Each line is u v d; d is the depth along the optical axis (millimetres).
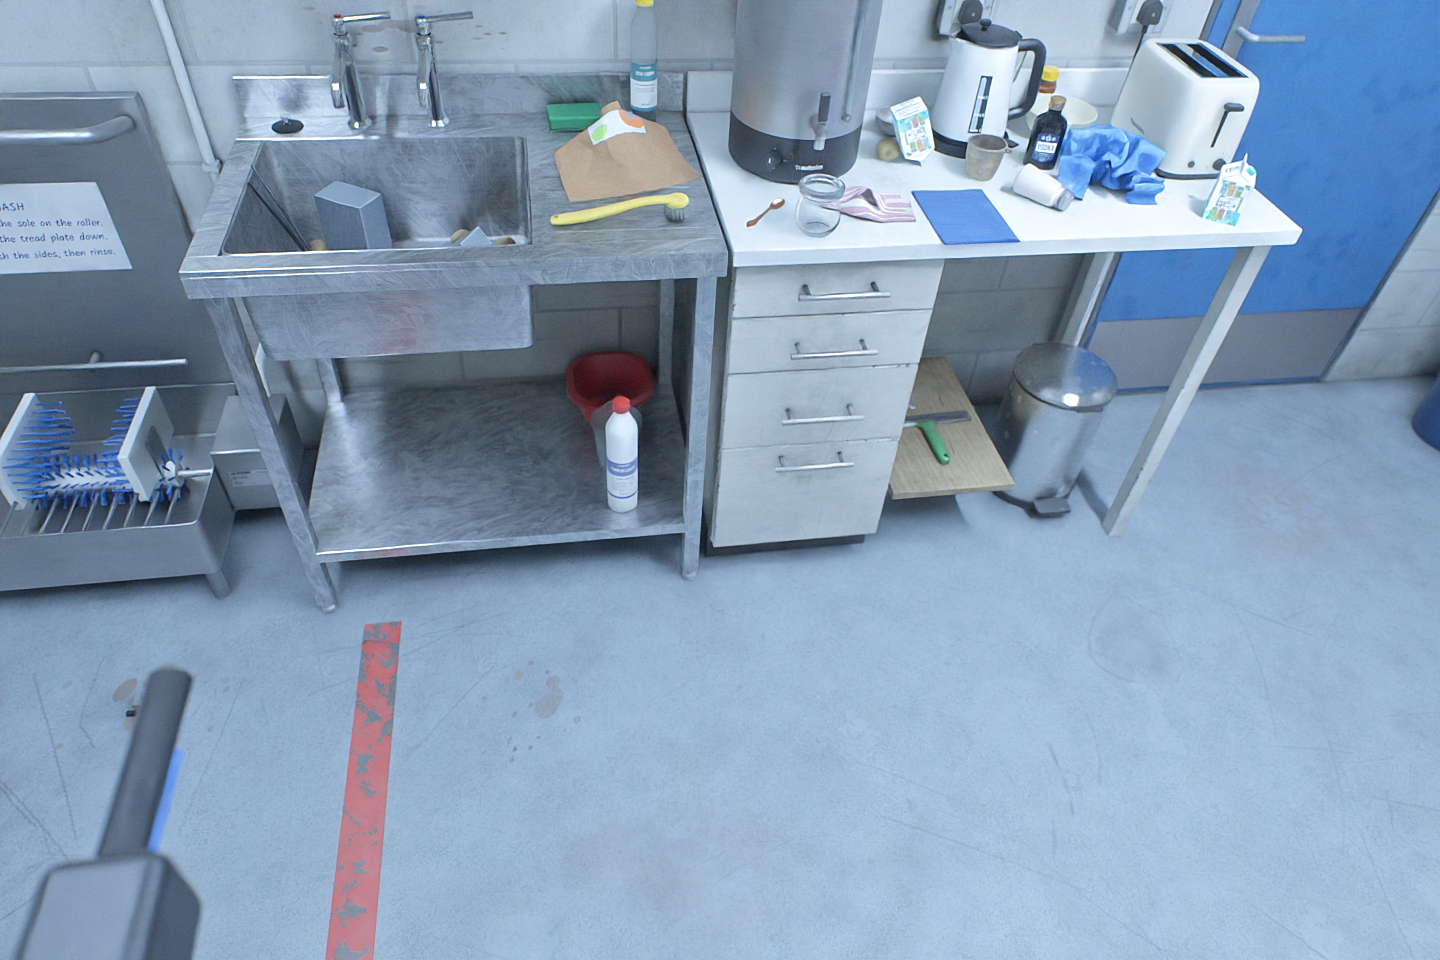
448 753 1922
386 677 2039
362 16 1766
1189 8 2080
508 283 1614
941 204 1801
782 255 1665
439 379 2437
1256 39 2089
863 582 2305
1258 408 2885
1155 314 2685
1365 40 2203
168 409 2323
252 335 2260
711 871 1780
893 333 1867
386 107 1931
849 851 1823
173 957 623
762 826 1849
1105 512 2526
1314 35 2174
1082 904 1776
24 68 1789
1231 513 2550
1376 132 2384
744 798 1888
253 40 1820
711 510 2191
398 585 2219
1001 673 2138
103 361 2208
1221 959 1719
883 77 2054
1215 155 1902
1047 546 2425
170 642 2072
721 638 2163
